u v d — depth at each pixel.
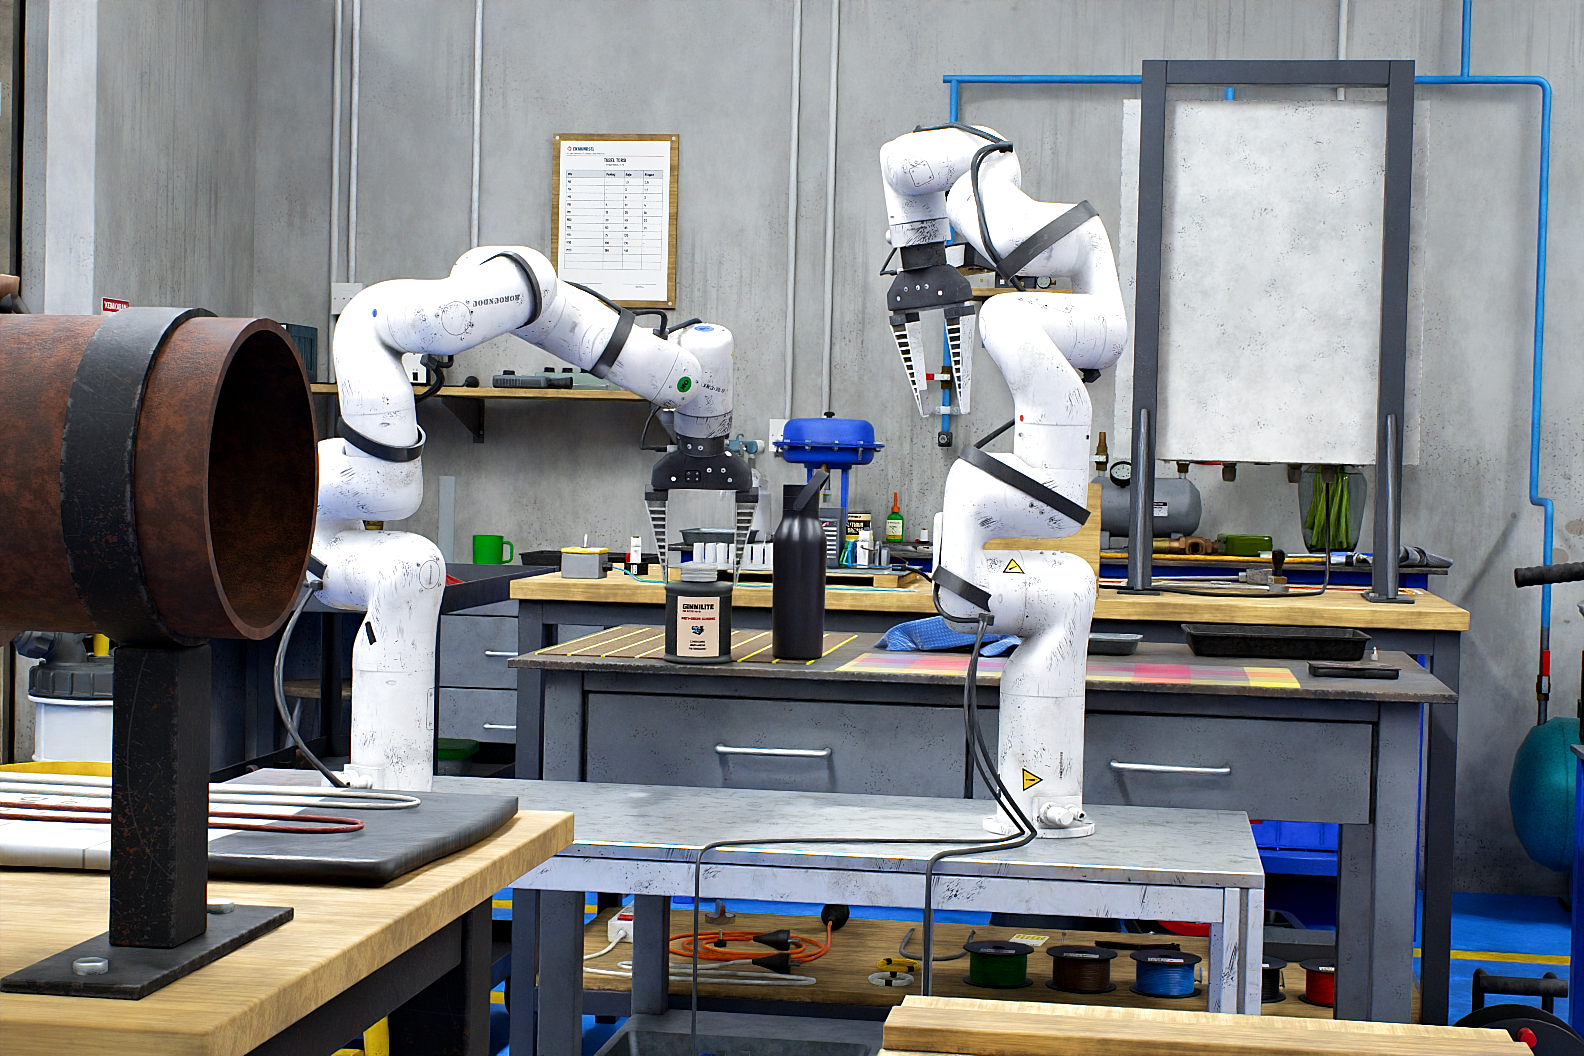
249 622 1.096
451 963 1.444
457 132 6.659
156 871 1.072
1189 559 5.679
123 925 1.075
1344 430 4.111
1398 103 4.045
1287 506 6.356
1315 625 3.803
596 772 3.252
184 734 1.077
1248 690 3.080
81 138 5.744
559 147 6.606
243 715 6.771
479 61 6.627
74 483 1.016
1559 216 6.238
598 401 6.620
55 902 1.206
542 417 6.644
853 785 3.202
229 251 6.574
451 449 6.684
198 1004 0.996
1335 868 5.657
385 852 1.297
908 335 3.161
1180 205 4.142
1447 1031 2.048
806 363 6.533
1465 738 6.304
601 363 2.979
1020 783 2.752
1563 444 6.251
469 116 6.653
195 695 1.088
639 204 6.577
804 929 4.462
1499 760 6.293
